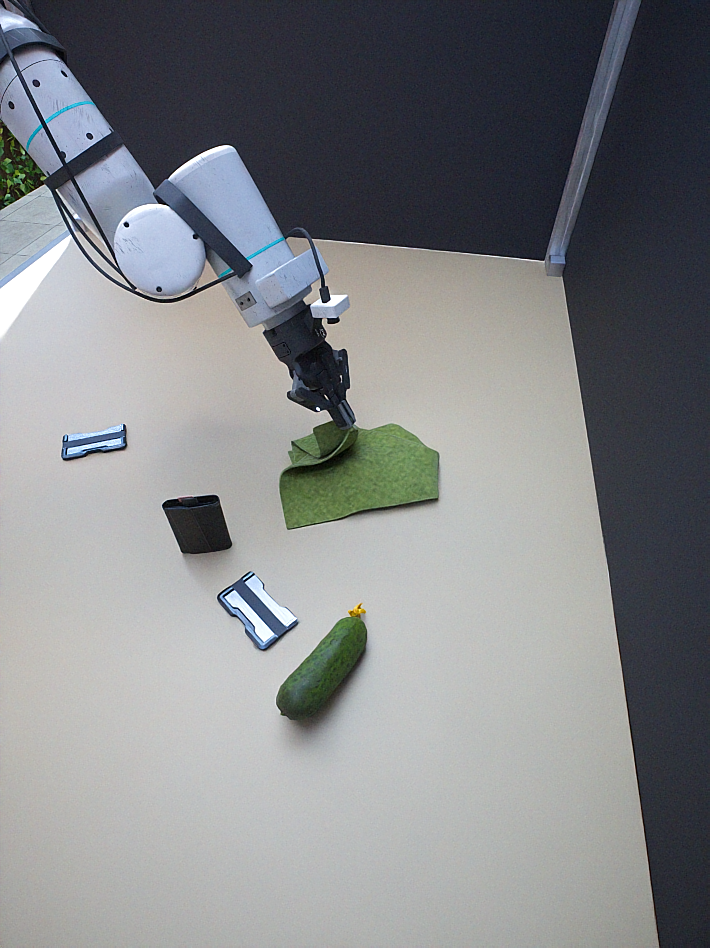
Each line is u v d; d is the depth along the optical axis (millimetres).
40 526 754
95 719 577
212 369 1008
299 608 672
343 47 1084
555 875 487
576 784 539
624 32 955
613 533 715
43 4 1118
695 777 443
